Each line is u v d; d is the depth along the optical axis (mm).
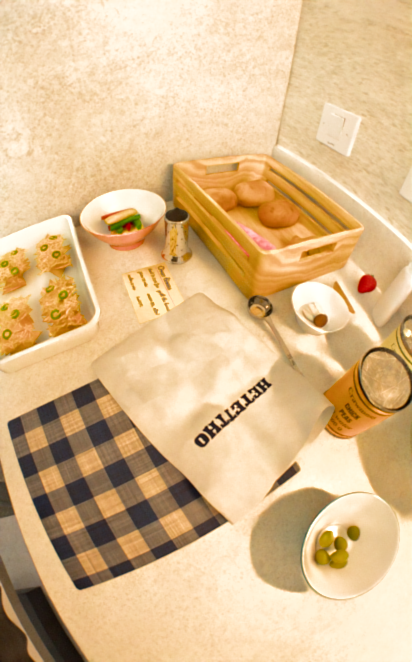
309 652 153
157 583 212
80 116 349
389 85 266
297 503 271
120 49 280
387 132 323
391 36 200
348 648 148
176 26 276
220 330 379
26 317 363
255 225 533
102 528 241
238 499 253
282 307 429
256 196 537
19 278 399
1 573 226
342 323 383
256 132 522
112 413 318
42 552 213
